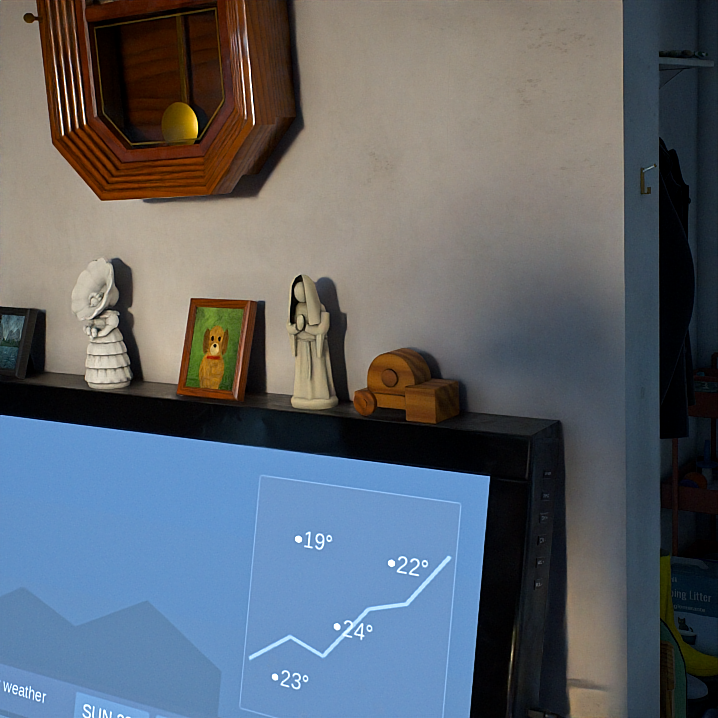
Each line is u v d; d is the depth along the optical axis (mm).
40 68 1922
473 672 1488
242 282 1778
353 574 1589
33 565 1903
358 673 1575
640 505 1556
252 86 1557
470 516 1504
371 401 1594
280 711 1636
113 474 1826
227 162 1597
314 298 1630
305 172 1684
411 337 1638
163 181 1669
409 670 1535
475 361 1592
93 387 1870
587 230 1476
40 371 2030
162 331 1880
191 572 1733
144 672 1768
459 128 1545
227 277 1792
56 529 1881
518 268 1535
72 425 1878
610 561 1537
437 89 1552
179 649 1736
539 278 1522
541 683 1623
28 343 1972
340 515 1606
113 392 1832
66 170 1930
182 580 1741
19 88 1955
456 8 1518
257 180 1731
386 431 1570
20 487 1930
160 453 1779
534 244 1517
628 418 1501
